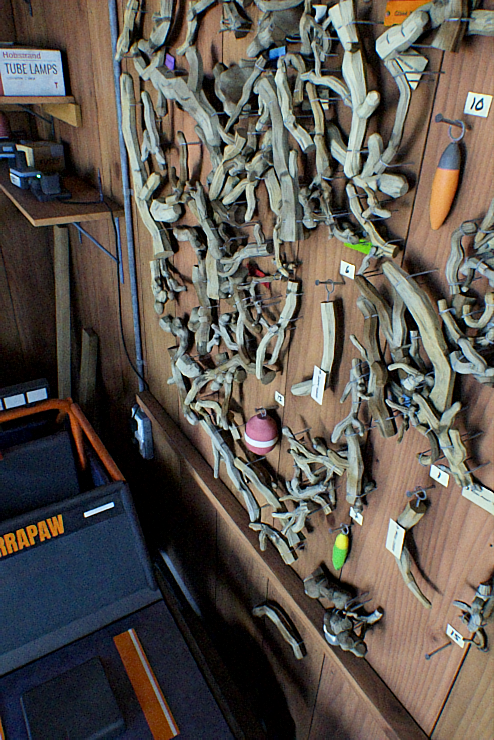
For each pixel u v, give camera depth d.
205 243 1.151
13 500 1.646
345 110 0.731
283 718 1.487
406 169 0.668
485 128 0.567
